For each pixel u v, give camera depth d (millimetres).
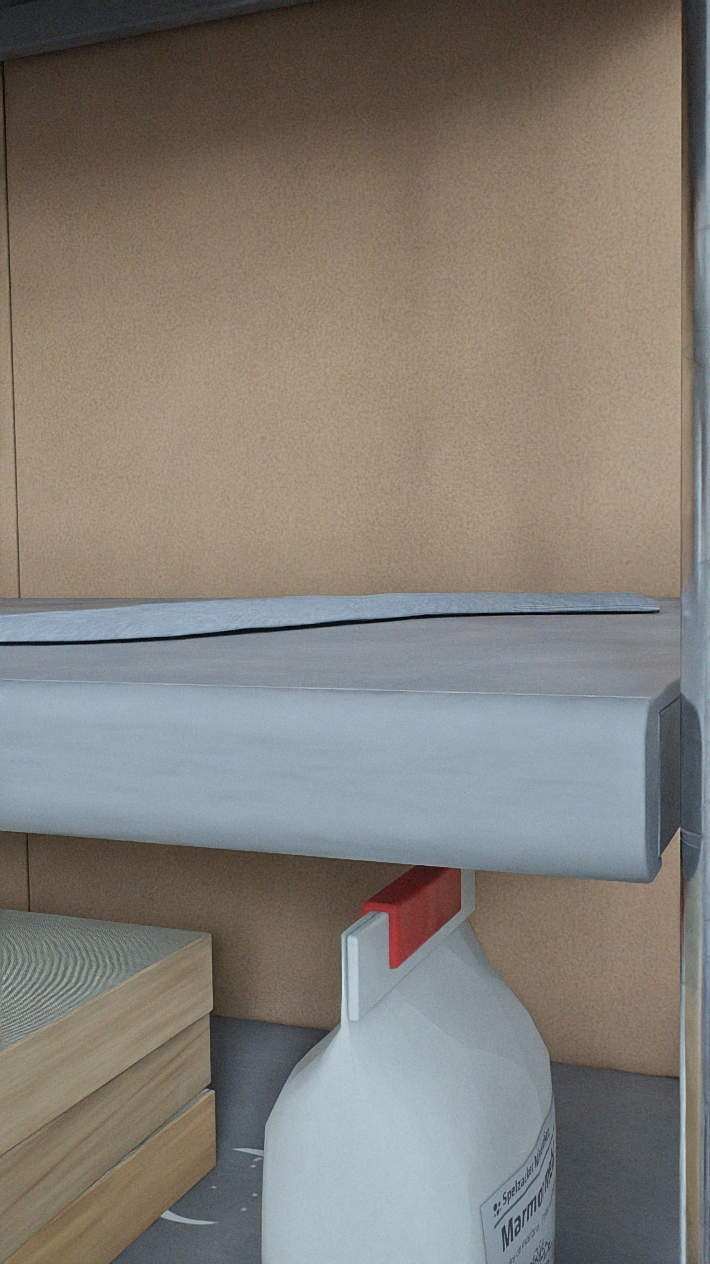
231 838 194
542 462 571
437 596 448
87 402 658
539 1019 588
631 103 546
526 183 565
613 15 547
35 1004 399
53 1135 383
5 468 679
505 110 567
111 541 658
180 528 642
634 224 549
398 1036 335
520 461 574
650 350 550
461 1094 334
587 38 551
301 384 612
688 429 165
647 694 178
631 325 552
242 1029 616
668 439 549
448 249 581
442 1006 362
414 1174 317
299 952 632
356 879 618
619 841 170
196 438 635
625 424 556
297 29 601
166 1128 445
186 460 638
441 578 592
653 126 544
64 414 663
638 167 547
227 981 648
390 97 586
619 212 551
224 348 626
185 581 643
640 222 548
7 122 665
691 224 163
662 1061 568
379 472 600
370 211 593
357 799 184
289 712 188
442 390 586
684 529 168
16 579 681
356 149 594
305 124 603
